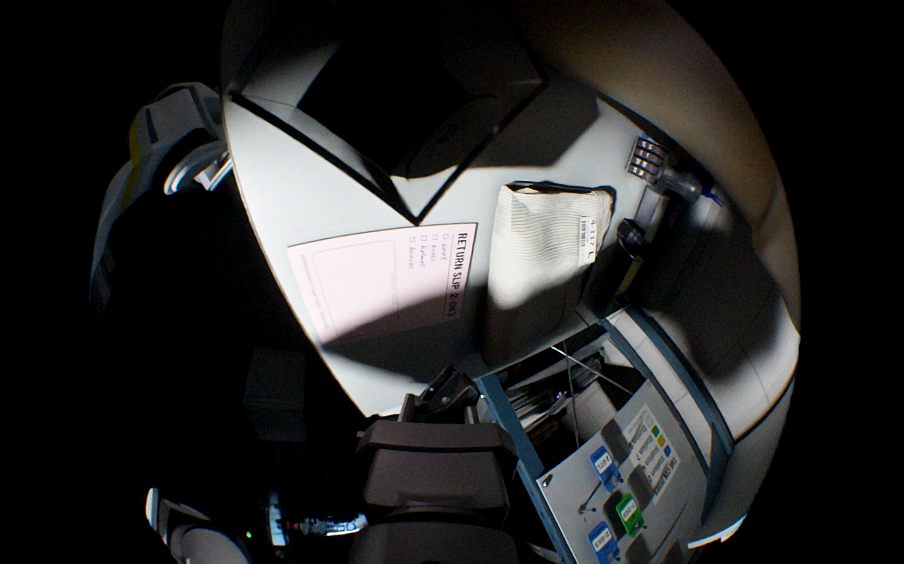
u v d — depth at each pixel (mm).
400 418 163
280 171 93
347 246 142
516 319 224
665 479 233
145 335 539
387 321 203
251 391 918
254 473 1594
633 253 274
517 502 1007
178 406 1003
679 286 334
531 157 148
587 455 318
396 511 80
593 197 164
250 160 79
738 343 175
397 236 153
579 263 188
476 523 80
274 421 1028
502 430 142
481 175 147
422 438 130
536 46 77
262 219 105
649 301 416
